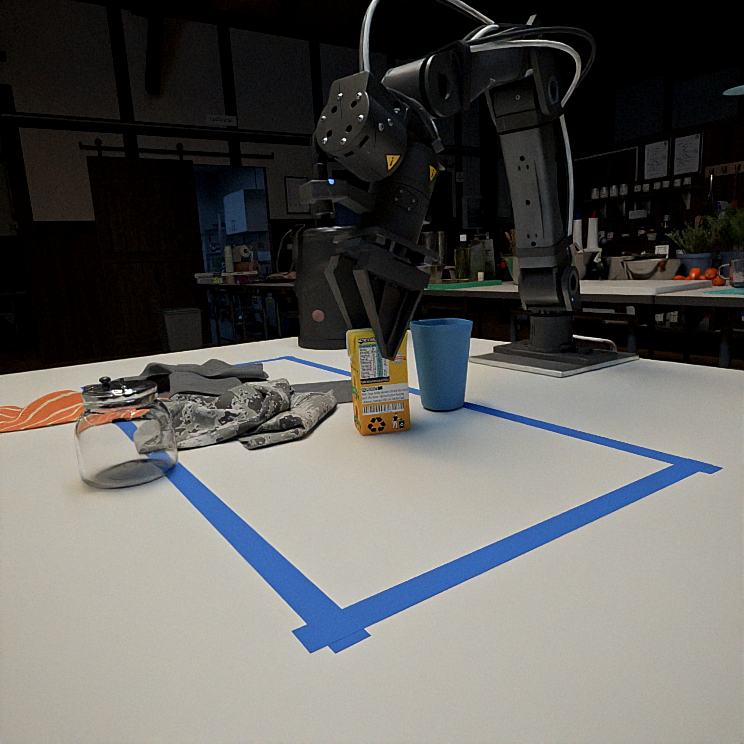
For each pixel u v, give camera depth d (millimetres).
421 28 6964
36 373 1044
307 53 6880
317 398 644
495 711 217
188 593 308
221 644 265
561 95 750
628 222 5086
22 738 217
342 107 488
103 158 5830
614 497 397
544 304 867
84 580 327
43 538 382
